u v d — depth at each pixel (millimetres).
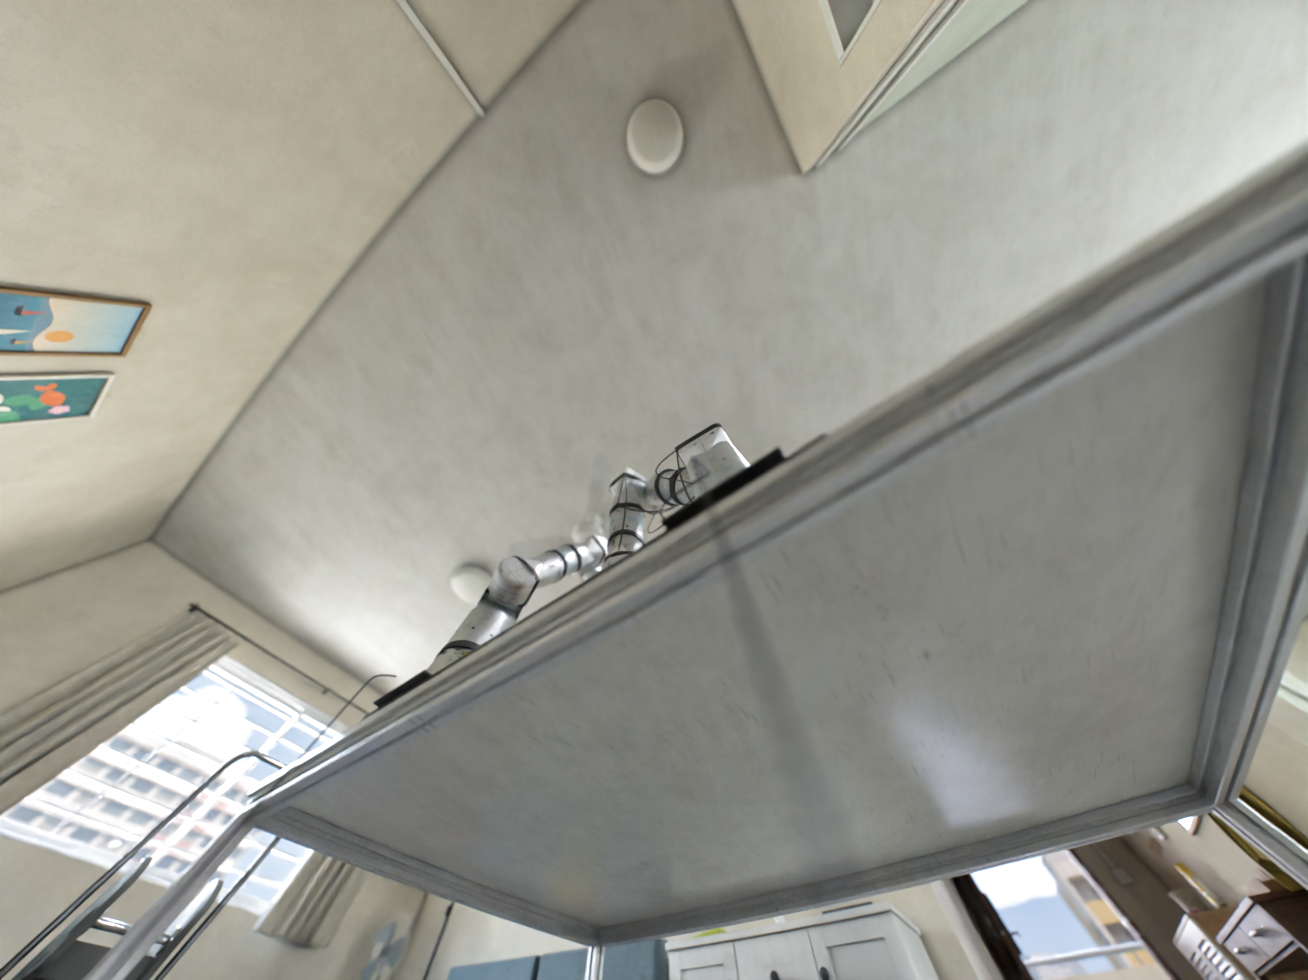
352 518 2474
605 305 1852
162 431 1793
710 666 490
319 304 1817
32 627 1952
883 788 665
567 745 588
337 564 2671
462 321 1883
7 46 644
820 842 77
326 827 757
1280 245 225
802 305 1845
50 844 1719
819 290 1810
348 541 2568
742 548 358
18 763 1652
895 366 1983
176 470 2136
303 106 1055
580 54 1393
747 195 1623
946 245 1703
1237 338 288
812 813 82
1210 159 1513
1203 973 2009
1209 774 625
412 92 1229
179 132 918
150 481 2050
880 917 1107
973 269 1749
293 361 1970
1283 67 1362
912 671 498
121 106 809
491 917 2369
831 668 493
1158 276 243
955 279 1772
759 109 1475
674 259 1751
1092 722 567
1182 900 2043
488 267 1765
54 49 682
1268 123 1447
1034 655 484
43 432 1351
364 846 792
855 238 1698
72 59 707
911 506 371
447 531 2522
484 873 899
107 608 2232
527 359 1980
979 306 1829
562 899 995
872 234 1688
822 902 883
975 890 2444
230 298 1442
